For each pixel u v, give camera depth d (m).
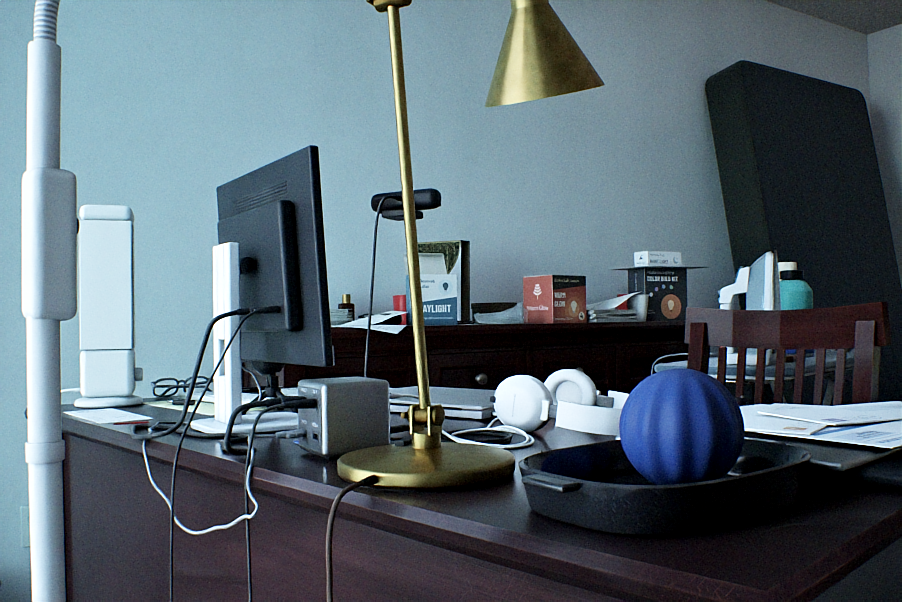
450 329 2.196
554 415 0.972
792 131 3.427
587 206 3.119
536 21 0.951
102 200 2.199
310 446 0.842
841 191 3.540
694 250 3.430
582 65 0.956
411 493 0.657
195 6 2.343
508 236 2.918
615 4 3.226
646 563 0.457
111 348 1.381
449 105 2.799
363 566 0.720
